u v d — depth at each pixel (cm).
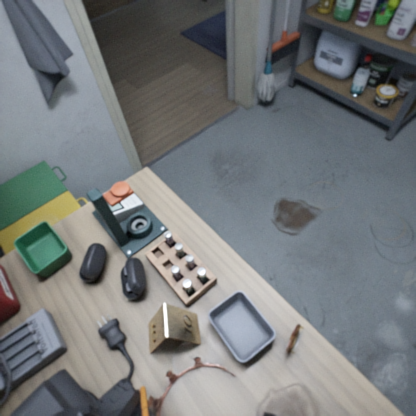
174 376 49.2
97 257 59.0
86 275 57.4
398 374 124.9
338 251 155.7
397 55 163.0
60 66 117.8
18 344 54.2
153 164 198.3
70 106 136.1
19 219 122.7
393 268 148.8
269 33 178.3
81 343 55.0
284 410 47.2
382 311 138.4
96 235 67.2
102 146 159.6
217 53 262.2
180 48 272.0
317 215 168.2
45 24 111.8
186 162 197.4
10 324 57.9
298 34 196.1
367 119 205.8
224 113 220.5
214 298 57.5
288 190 178.9
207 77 245.6
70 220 70.0
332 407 47.0
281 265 153.8
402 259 150.9
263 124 211.1
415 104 191.1
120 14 316.4
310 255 155.6
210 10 306.4
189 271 58.5
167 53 269.2
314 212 169.4
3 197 129.1
